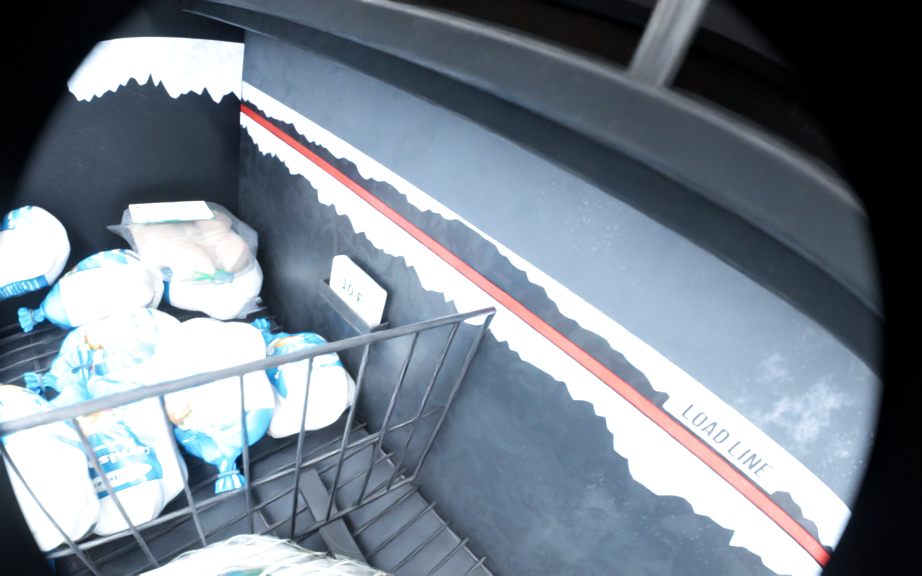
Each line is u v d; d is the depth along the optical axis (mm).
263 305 619
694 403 221
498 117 162
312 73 368
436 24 108
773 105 98
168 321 403
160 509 309
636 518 270
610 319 241
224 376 176
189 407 332
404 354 401
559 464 305
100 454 269
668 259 208
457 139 278
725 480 219
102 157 409
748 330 189
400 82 192
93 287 388
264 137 469
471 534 413
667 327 218
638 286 223
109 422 288
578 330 261
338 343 212
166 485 318
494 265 293
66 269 451
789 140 98
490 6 148
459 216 298
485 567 399
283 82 406
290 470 276
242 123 503
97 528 266
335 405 416
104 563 303
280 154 454
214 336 358
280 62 400
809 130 93
